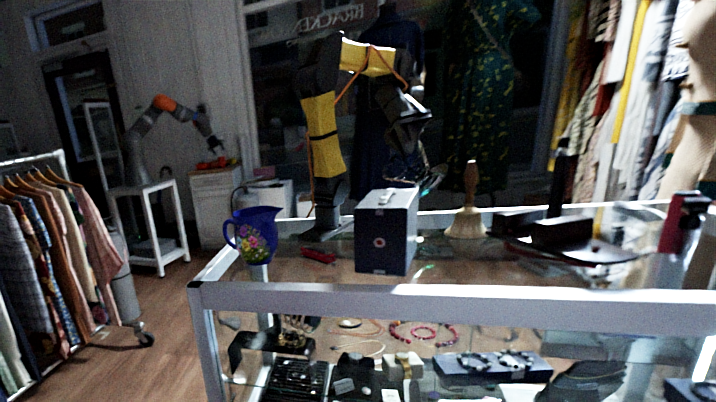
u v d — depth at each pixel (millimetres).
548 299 562
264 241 823
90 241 2011
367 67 908
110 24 3680
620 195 1771
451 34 2584
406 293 641
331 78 849
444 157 2755
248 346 902
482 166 2564
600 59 1841
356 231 714
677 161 956
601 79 1759
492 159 2516
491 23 2304
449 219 997
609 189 1776
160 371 2059
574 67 1955
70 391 2022
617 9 1629
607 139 1728
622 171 1633
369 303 671
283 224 1178
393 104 956
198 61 3542
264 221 816
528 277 2353
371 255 716
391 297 652
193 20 3423
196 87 3637
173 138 3907
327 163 931
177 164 4002
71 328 1883
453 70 2590
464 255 2701
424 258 2825
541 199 2491
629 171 1591
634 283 1071
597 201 1810
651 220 844
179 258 3754
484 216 964
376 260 714
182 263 3605
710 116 870
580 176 1941
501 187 2584
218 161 3496
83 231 1998
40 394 2040
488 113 2448
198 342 858
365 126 2795
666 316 516
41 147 4490
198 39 3469
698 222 569
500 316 597
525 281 2315
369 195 770
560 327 571
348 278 2742
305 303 719
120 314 2645
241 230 832
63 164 2032
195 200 3634
